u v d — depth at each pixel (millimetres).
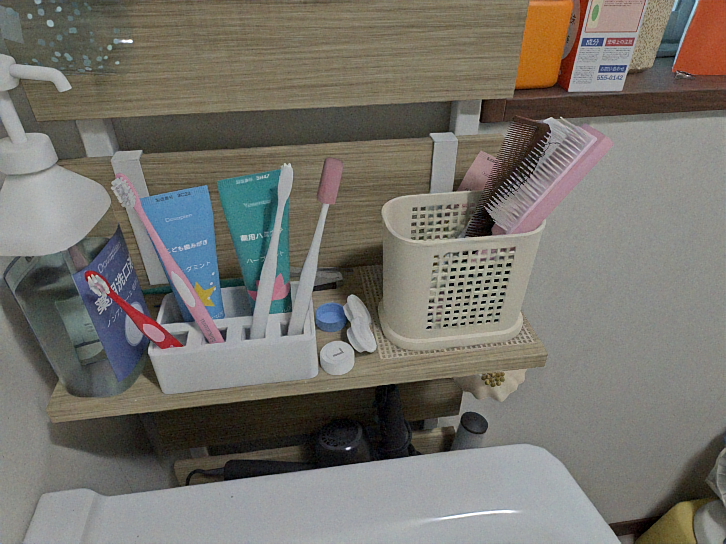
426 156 506
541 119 541
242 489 482
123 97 432
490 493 478
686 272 723
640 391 879
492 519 463
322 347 464
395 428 695
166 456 796
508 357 453
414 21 430
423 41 441
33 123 478
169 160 470
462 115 502
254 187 380
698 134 591
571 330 760
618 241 670
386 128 532
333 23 422
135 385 428
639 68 595
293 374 426
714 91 550
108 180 473
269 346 403
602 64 524
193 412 677
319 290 533
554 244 657
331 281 531
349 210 530
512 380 575
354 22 424
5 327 430
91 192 361
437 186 524
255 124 509
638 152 594
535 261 669
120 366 403
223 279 551
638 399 893
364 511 465
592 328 764
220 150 483
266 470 717
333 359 434
